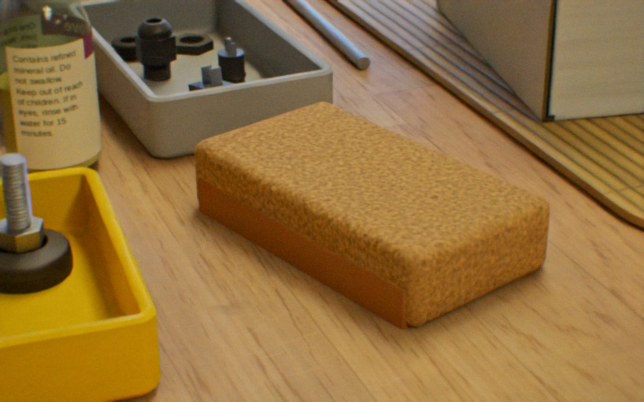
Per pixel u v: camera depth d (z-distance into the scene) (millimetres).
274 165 426
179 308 394
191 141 488
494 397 352
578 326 384
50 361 337
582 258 421
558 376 361
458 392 354
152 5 590
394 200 403
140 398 352
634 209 441
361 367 365
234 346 375
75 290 396
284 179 416
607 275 411
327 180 416
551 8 487
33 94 453
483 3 562
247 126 455
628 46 500
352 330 383
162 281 408
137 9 588
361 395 353
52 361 338
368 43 603
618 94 508
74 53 453
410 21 616
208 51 582
